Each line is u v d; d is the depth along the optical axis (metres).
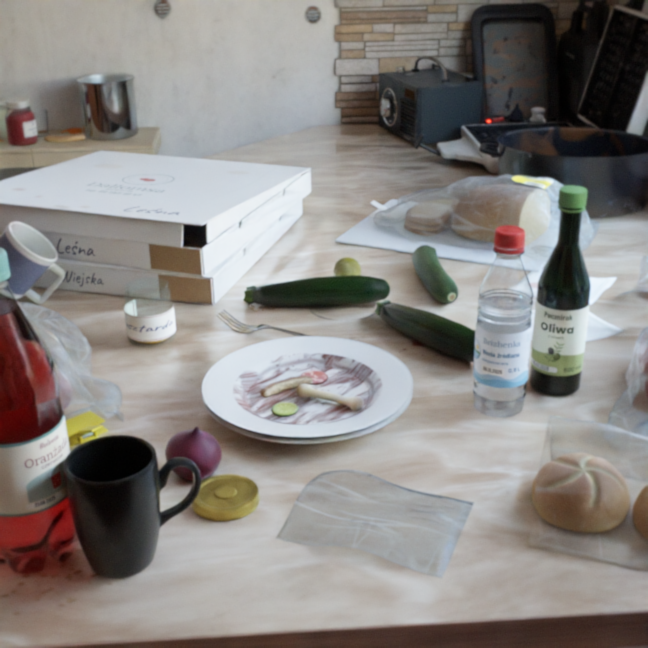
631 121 1.980
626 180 1.754
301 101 2.498
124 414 1.151
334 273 1.500
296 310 1.423
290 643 0.815
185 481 1.019
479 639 0.827
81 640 0.806
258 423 1.071
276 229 1.685
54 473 0.852
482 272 1.548
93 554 0.860
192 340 1.335
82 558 0.905
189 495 0.899
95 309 1.438
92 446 0.885
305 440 1.045
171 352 1.301
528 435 1.092
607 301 1.434
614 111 2.104
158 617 0.830
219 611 0.836
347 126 2.492
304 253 1.641
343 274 1.484
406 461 1.047
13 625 0.824
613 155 1.921
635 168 1.749
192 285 1.436
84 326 1.383
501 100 2.416
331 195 1.944
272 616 0.829
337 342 1.247
